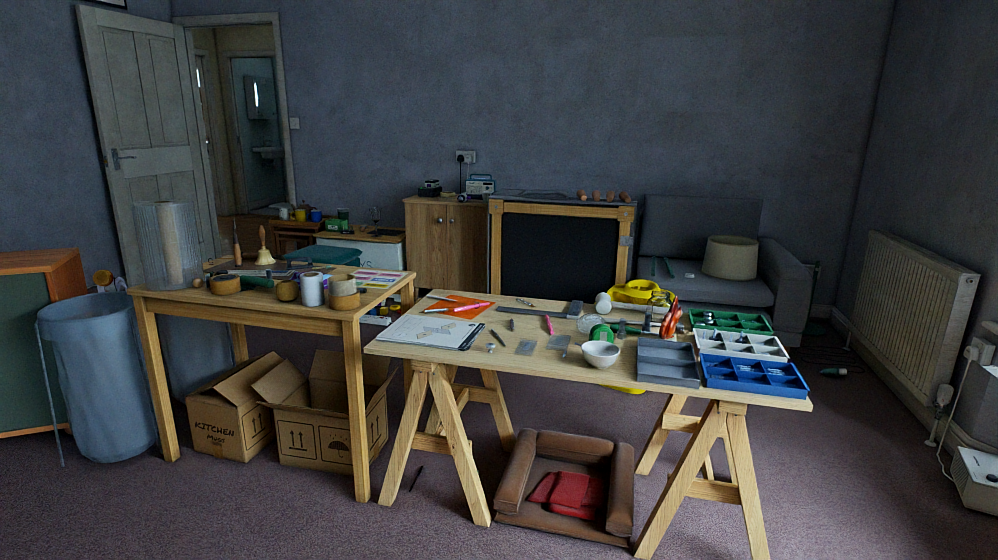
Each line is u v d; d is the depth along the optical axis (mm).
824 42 3171
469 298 2051
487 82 3744
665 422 1929
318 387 2226
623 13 3406
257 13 4026
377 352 1601
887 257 2690
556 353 1587
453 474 2021
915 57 2755
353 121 4083
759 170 3453
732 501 1559
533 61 3627
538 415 2428
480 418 2398
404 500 1880
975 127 2213
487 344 1581
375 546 1677
